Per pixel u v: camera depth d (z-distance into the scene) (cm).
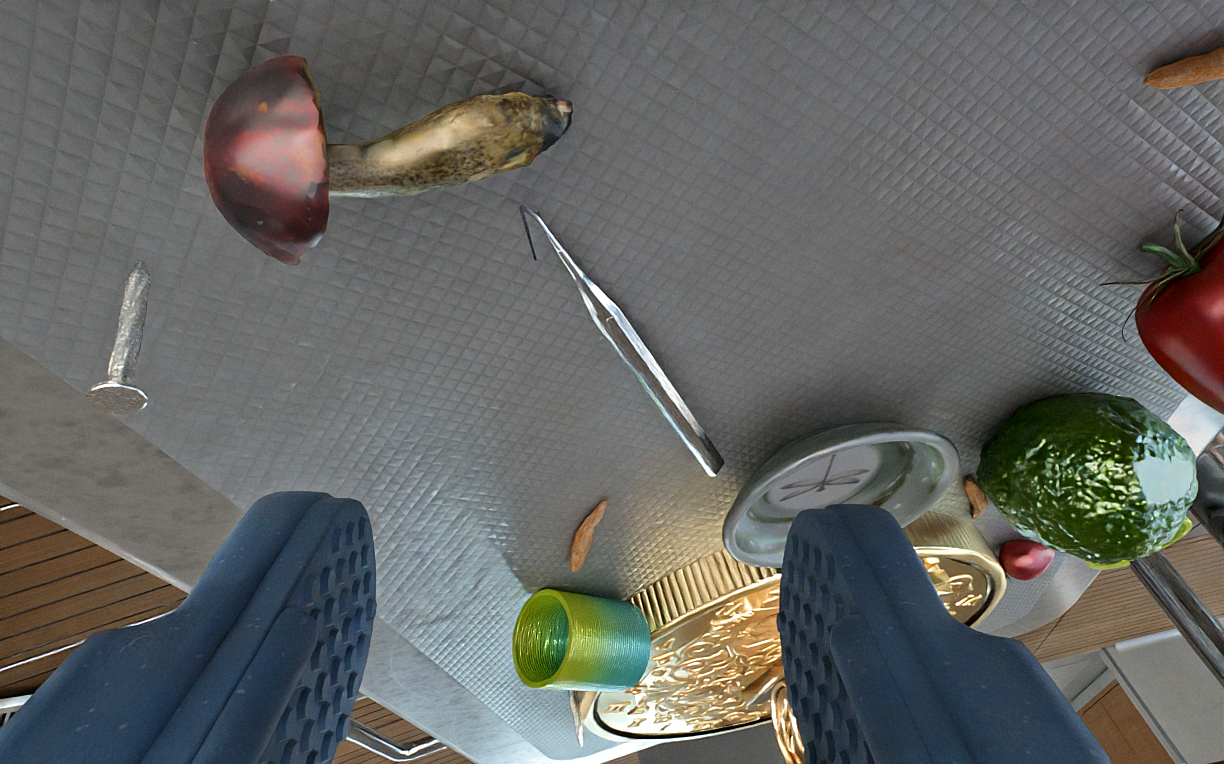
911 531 37.2
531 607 35.2
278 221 13.4
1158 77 19.9
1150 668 353.5
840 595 8.3
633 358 23.0
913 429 27.5
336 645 8.8
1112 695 389.1
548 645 36.1
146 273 16.9
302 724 8.1
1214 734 338.0
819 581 9.1
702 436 27.0
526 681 33.5
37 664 146.6
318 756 8.5
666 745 138.1
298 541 8.3
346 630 9.2
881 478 32.5
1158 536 29.4
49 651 145.1
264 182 13.0
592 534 31.1
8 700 148.4
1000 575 42.0
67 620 139.0
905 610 7.7
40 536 120.5
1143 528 28.8
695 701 46.7
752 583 35.2
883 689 6.9
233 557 8.0
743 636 40.1
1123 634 348.7
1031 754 6.3
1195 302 24.3
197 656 6.7
